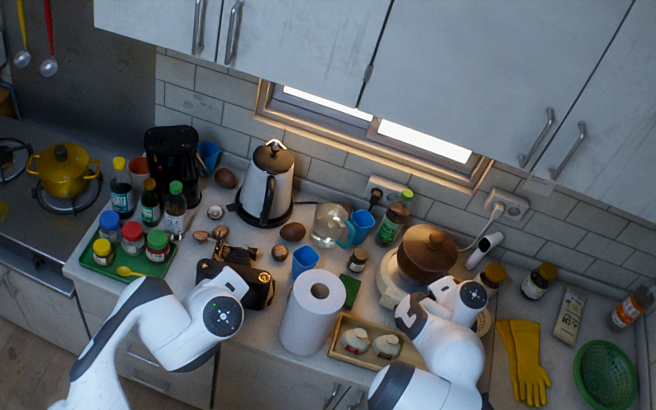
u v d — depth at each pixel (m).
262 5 0.970
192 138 1.438
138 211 1.537
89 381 0.684
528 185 1.498
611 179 1.030
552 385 1.431
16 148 1.576
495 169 1.492
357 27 0.955
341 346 1.386
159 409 1.937
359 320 1.427
